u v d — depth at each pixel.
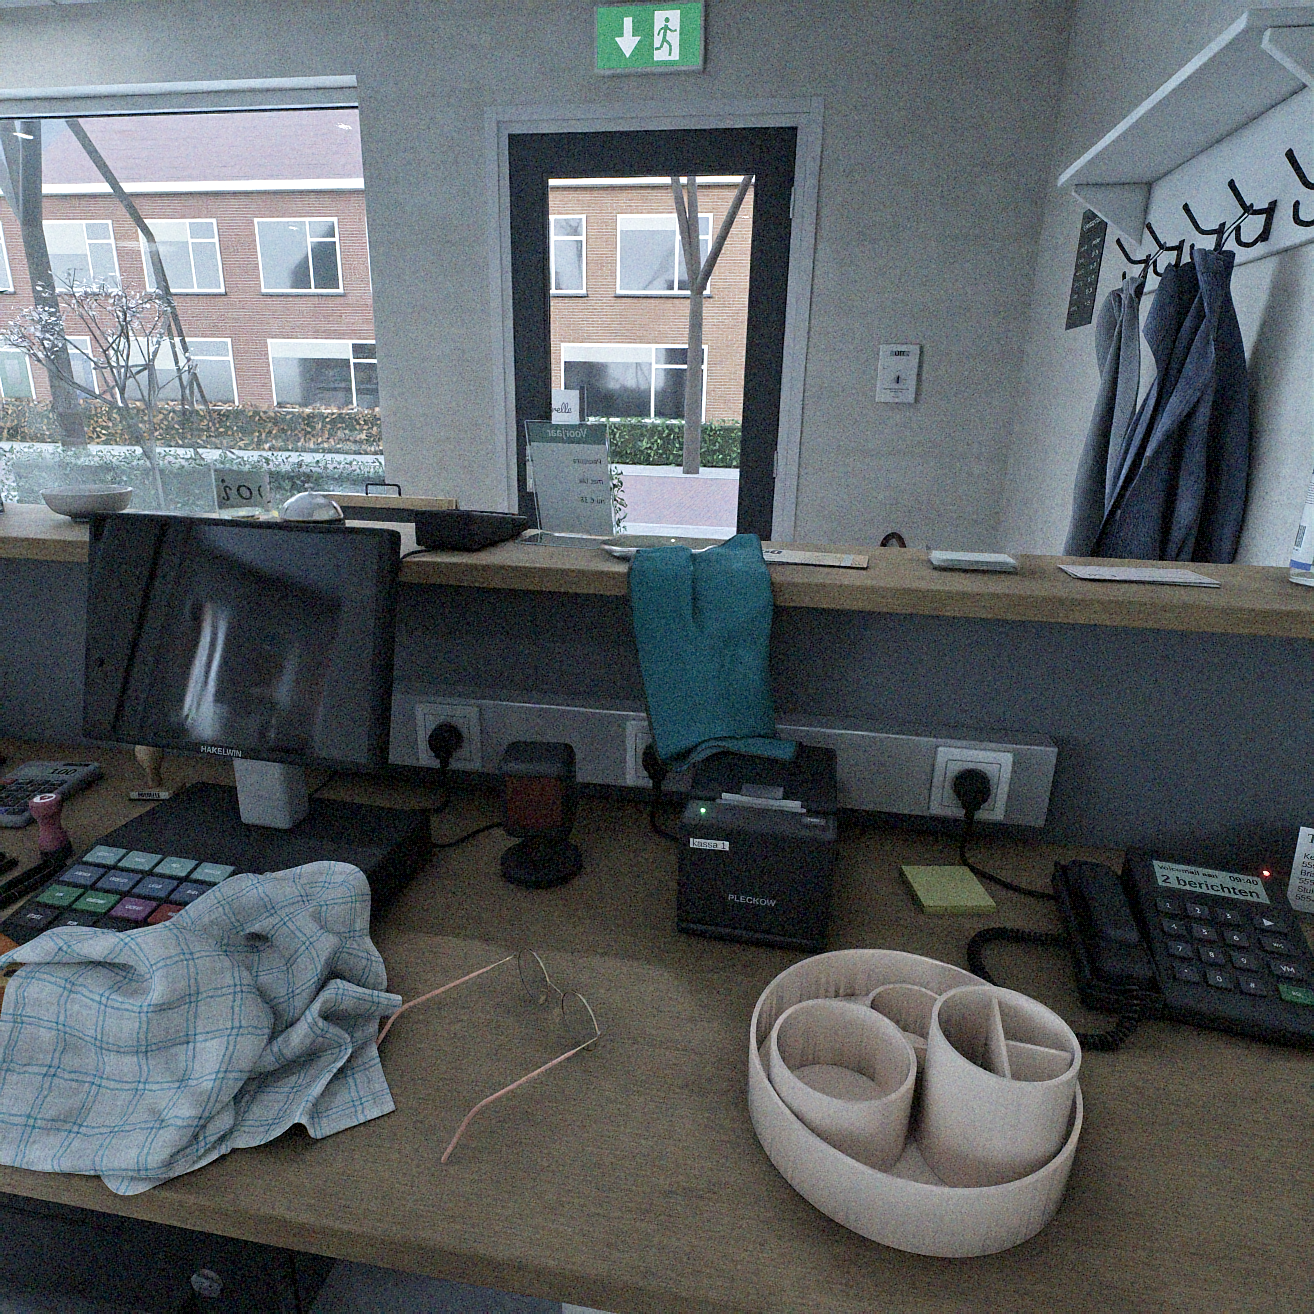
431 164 2.860
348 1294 1.203
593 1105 0.610
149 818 0.881
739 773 0.846
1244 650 0.899
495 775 1.102
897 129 2.600
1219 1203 0.546
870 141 2.621
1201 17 1.594
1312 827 0.942
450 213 2.896
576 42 2.679
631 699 1.037
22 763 1.138
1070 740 0.959
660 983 0.740
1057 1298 0.486
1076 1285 0.493
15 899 0.832
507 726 1.026
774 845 0.752
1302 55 1.019
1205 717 0.926
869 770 0.963
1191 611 0.821
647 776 1.004
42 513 1.212
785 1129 0.547
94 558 0.814
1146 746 0.947
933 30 2.510
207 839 0.843
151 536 0.800
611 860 0.935
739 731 0.915
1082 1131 0.598
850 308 2.770
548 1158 0.567
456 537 0.991
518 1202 0.536
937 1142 0.547
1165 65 1.748
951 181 2.616
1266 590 0.889
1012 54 2.495
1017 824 0.952
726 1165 0.565
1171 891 0.800
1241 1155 0.582
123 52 2.923
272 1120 0.586
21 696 1.196
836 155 2.648
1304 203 1.179
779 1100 0.554
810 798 0.798
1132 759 0.954
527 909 0.842
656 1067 0.647
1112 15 2.099
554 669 1.043
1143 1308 0.481
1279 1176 0.567
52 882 0.787
